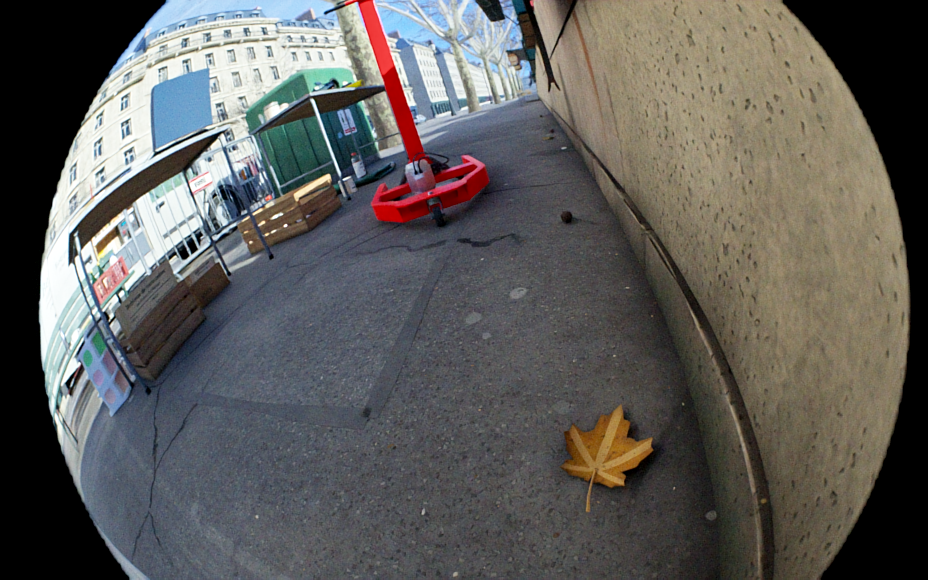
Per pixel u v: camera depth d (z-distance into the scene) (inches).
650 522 8.94
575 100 41.04
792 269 4.91
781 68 2.59
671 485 9.75
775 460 5.34
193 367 29.31
